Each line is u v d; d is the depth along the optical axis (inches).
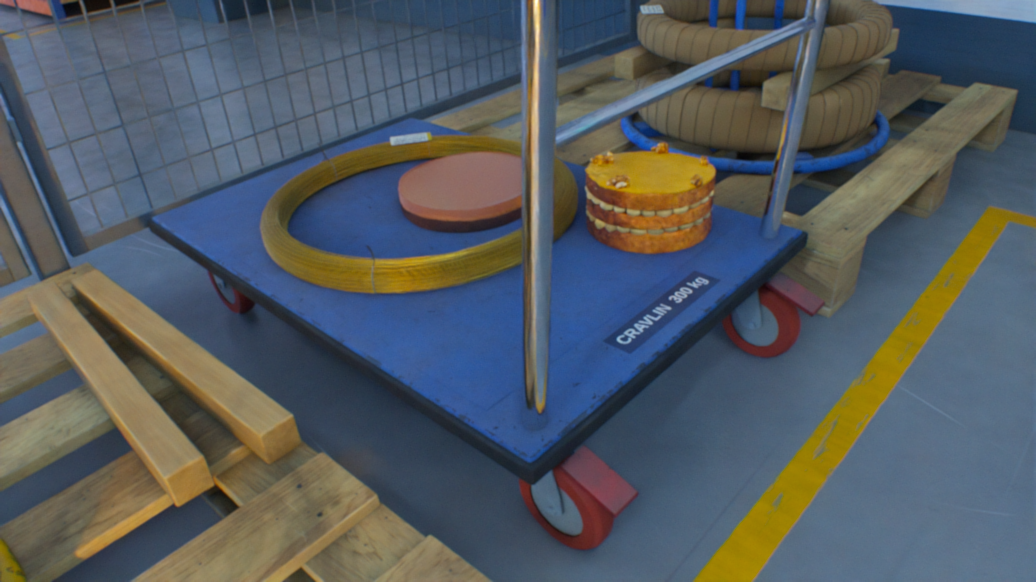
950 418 38.01
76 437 33.70
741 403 40.22
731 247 39.89
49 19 167.49
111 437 41.09
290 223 46.00
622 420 39.74
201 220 47.33
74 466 39.22
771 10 63.60
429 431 40.00
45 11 163.55
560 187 44.38
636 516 34.15
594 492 29.11
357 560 27.73
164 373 36.77
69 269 47.95
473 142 52.08
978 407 38.53
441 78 97.93
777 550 31.96
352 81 99.79
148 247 61.24
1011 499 33.19
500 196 43.71
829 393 40.39
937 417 38.15
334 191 49.76
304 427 40.89
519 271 39.14
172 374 35.72
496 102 71.32
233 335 49.14
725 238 40.78
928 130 58.74
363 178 51.33
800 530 32.77
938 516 32.76
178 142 83.64
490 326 34.99
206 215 47.93
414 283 37.57
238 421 31.47
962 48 71.12
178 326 50.52
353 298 37.93
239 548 27.64
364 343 34.52
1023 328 44.03
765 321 41.67
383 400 42.45
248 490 31.13
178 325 50.63
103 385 33.96
